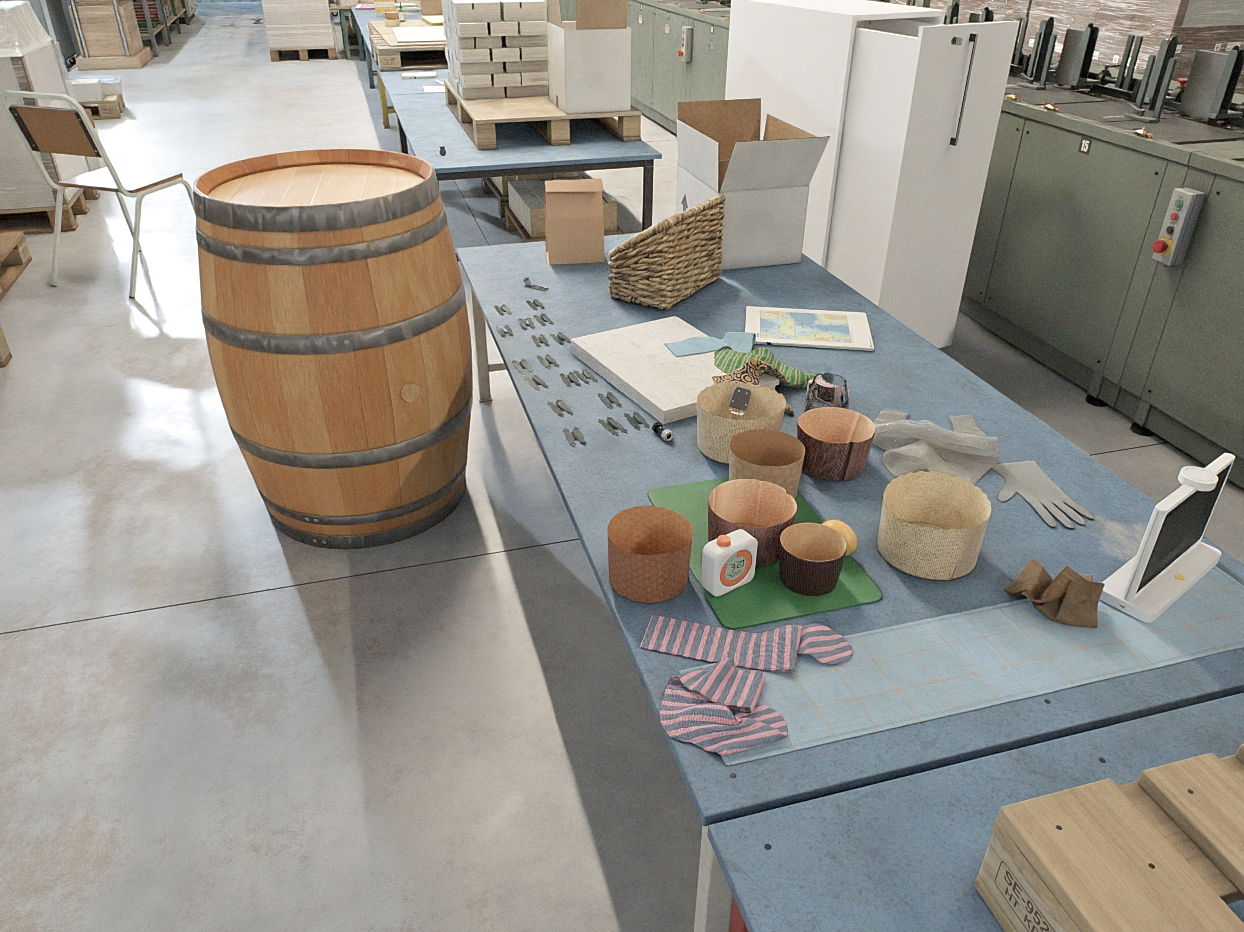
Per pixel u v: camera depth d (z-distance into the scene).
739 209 2.810
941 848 1.126
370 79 8.844
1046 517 1.723
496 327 2.501
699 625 1.468
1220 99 3.035
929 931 1.035
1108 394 3.235
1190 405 2.900
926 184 3.230
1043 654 1.416
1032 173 3.423
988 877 1.048
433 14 9.474
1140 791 1.051
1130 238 3.033
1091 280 3.221
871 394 2.169
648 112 7.573
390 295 2.208
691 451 1.941
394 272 2.200
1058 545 1.660
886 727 1.290
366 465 2.378
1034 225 3.452
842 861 1.111
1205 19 5.007
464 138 4.515
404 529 2.568
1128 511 1.754
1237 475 2.788
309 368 2.206
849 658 1.405
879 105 3.194
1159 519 1.407
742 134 3.094
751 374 2.138
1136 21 5.192
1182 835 1.001
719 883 1.304
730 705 1.309
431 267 2.290
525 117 4.284
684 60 6.476
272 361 2.206
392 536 2.561
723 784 1.207
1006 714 1.313
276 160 2.491
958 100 3.117
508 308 2.618
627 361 2.239
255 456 2.420
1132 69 3.471
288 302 2.140
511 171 4.130
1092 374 3.294
